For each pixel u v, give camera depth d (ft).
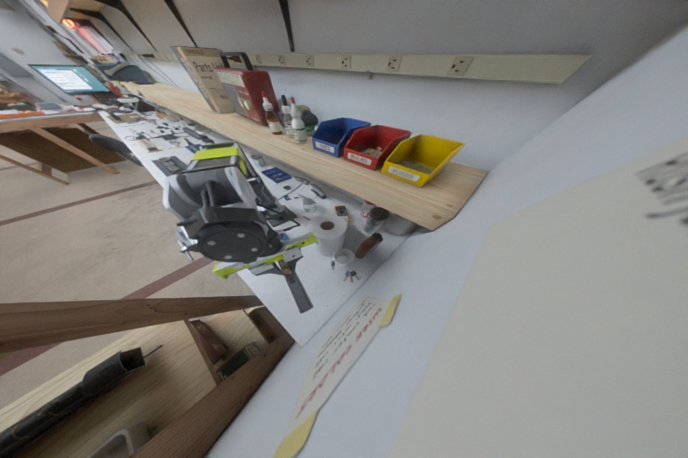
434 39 0.915
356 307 0.892
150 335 1.430
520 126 0.958
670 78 0.314
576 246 0.176
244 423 0.720
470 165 1.279
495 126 1.025
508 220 0.346
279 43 1.516
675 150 0.178
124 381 1.224
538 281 0.177
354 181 1.102
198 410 0.918
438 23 0.866
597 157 0.288
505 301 0.189
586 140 0.378
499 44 0.799
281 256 0.820
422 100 1.159
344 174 1.114
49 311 0.826
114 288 4.088
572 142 0.433
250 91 1.489
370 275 1.775
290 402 0.482
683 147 0.174
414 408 0.169
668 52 0.427
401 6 0.901
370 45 1.112
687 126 0.195
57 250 4.827
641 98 0.338
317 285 1.678
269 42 1.573
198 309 1.632
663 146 0.194
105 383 1.035
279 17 1.344
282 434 0.356
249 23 1.555
